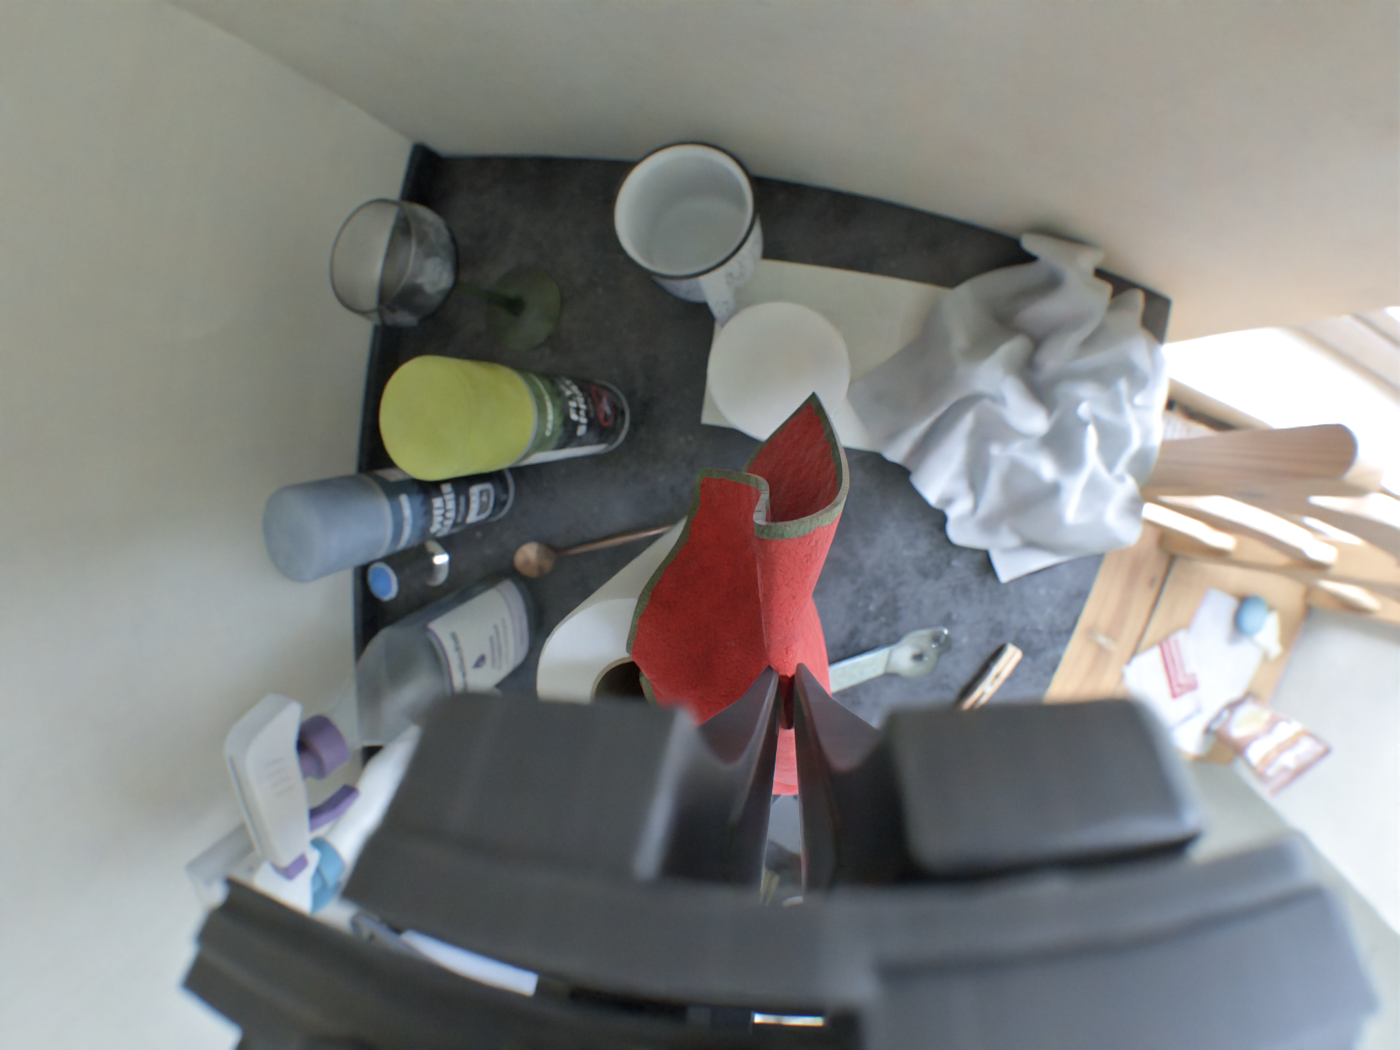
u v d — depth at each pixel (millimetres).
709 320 365
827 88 213
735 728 83
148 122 158
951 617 372
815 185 333
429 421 203
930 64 172
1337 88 75
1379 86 63
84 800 194
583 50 214
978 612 367
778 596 117
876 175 293
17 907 134
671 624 166
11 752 149
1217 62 99
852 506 371
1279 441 211
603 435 353
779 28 175
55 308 150
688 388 378
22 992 119
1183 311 301
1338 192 114
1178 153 155
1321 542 387
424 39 205
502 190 374
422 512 312
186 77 165
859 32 165
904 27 154
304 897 236
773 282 350
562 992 53
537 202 370
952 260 322
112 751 218
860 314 343
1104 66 131
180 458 251
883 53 174
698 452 386
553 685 187
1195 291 264
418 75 243
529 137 332
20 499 153
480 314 398
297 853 201
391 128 323
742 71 215
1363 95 70
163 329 216
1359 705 498
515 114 295
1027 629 361
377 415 414
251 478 313
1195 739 743
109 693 217
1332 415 379
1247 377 403
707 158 278
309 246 301
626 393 388
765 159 311
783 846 443
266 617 350
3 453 140
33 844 154
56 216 134
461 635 338
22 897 139
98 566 205
